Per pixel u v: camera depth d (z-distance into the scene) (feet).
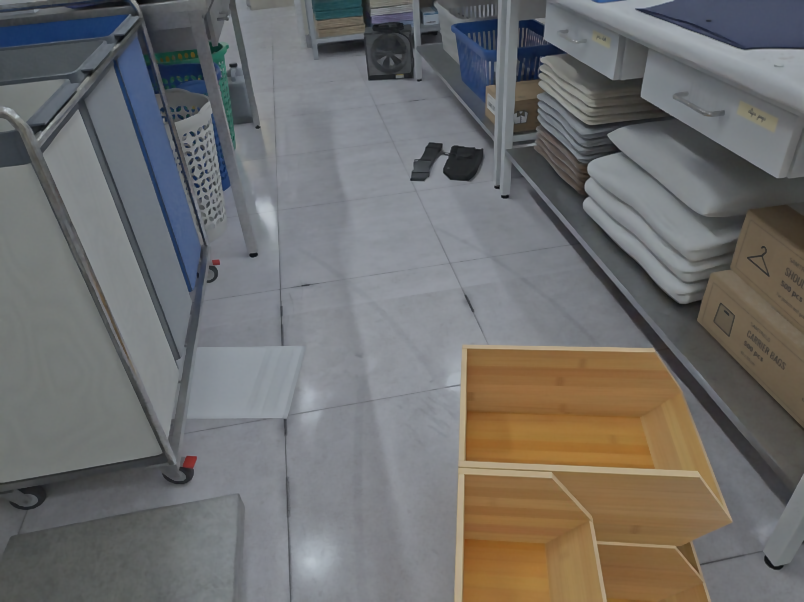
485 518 3.289
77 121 3.678
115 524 4.098
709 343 4.506
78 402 3.933
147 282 4.708
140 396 3.894
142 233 4.621
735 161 4.668
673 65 4.069
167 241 5.307
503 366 3.929
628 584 3.582
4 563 3.914
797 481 3.501
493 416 4.153
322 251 7.355
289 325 6.199
